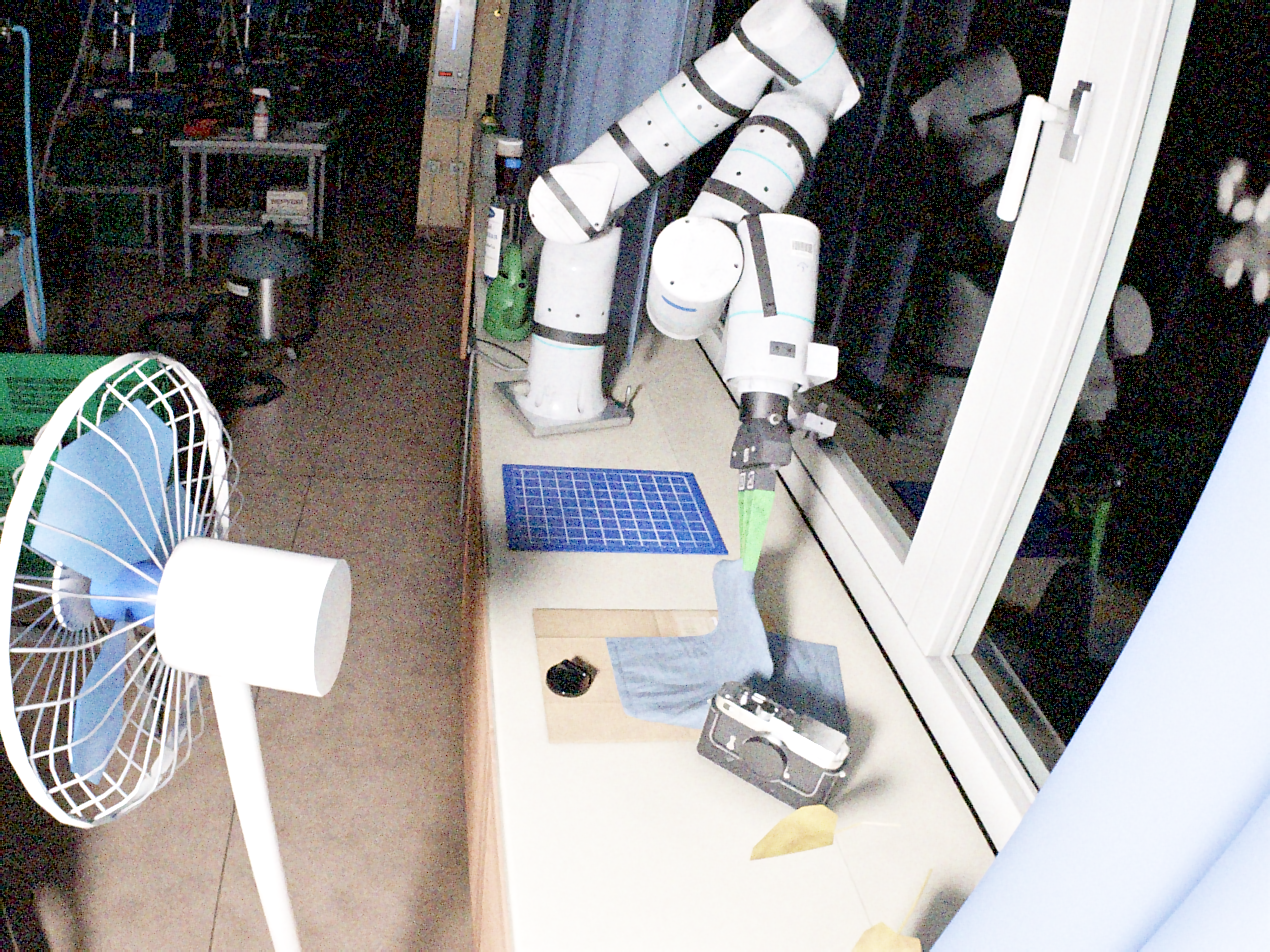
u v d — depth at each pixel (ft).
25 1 27.050
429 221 16.368
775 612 3.619
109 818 1.625
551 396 4.743
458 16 14.195
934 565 3.173
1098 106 2.290
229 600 1.619
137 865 4.513
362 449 9.272
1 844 4.331
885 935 1.824
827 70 3.591
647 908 2.299
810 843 2.062
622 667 3.161
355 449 9.249
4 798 4.622
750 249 3.142
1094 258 2.428
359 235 16.281
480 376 5.237
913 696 3.233
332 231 16.320
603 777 2.713
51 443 1.334
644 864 2.435
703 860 2.474
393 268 14.756
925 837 2.637
